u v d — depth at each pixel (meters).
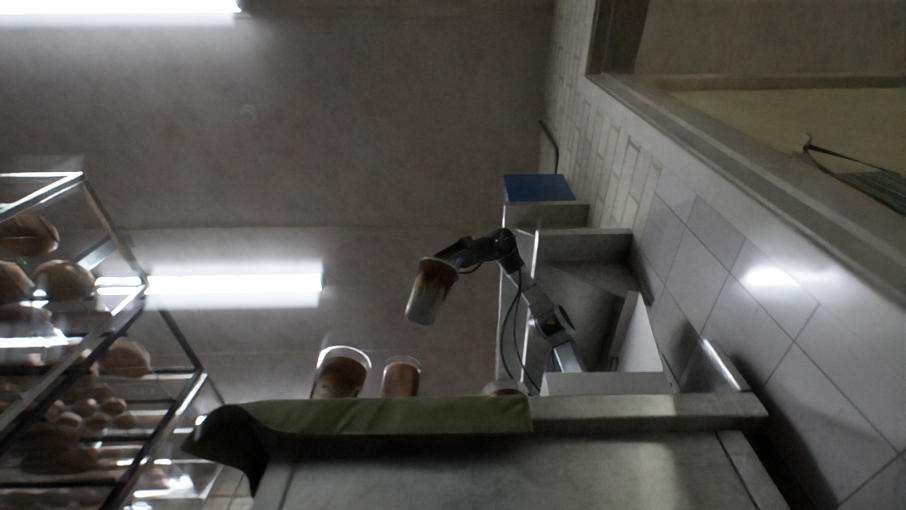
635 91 1.080
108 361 1.671
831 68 2.159
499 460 0.506
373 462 0.505
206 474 4.386
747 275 0.597
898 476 0.391
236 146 2.250
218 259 2.704
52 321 3.011
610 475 0.490
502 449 0.518
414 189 2.426
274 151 2.271
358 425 0.499
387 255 2.710
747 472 0.488
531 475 0.490
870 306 0.402
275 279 2.716
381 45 1.966
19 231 1.294
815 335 0.482
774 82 2.111
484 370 3.442
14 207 1.170
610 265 1.030
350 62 2.008
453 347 3.263
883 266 0.422
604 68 1.329
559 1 1.744
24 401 1.188
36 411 1.224
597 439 0.529
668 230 0.830
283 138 2.228
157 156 2.275
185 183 2.375
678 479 0.485
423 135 2.233
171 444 4.034
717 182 0.644
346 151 2.278
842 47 2.099
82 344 1.371
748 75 2.113
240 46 1.958
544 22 1.921
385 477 0.490
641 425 0.529
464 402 0.531
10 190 2.381
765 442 0.566
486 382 3.539
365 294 2.911
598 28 1.271
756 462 0.498
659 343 0.877
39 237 1.303
